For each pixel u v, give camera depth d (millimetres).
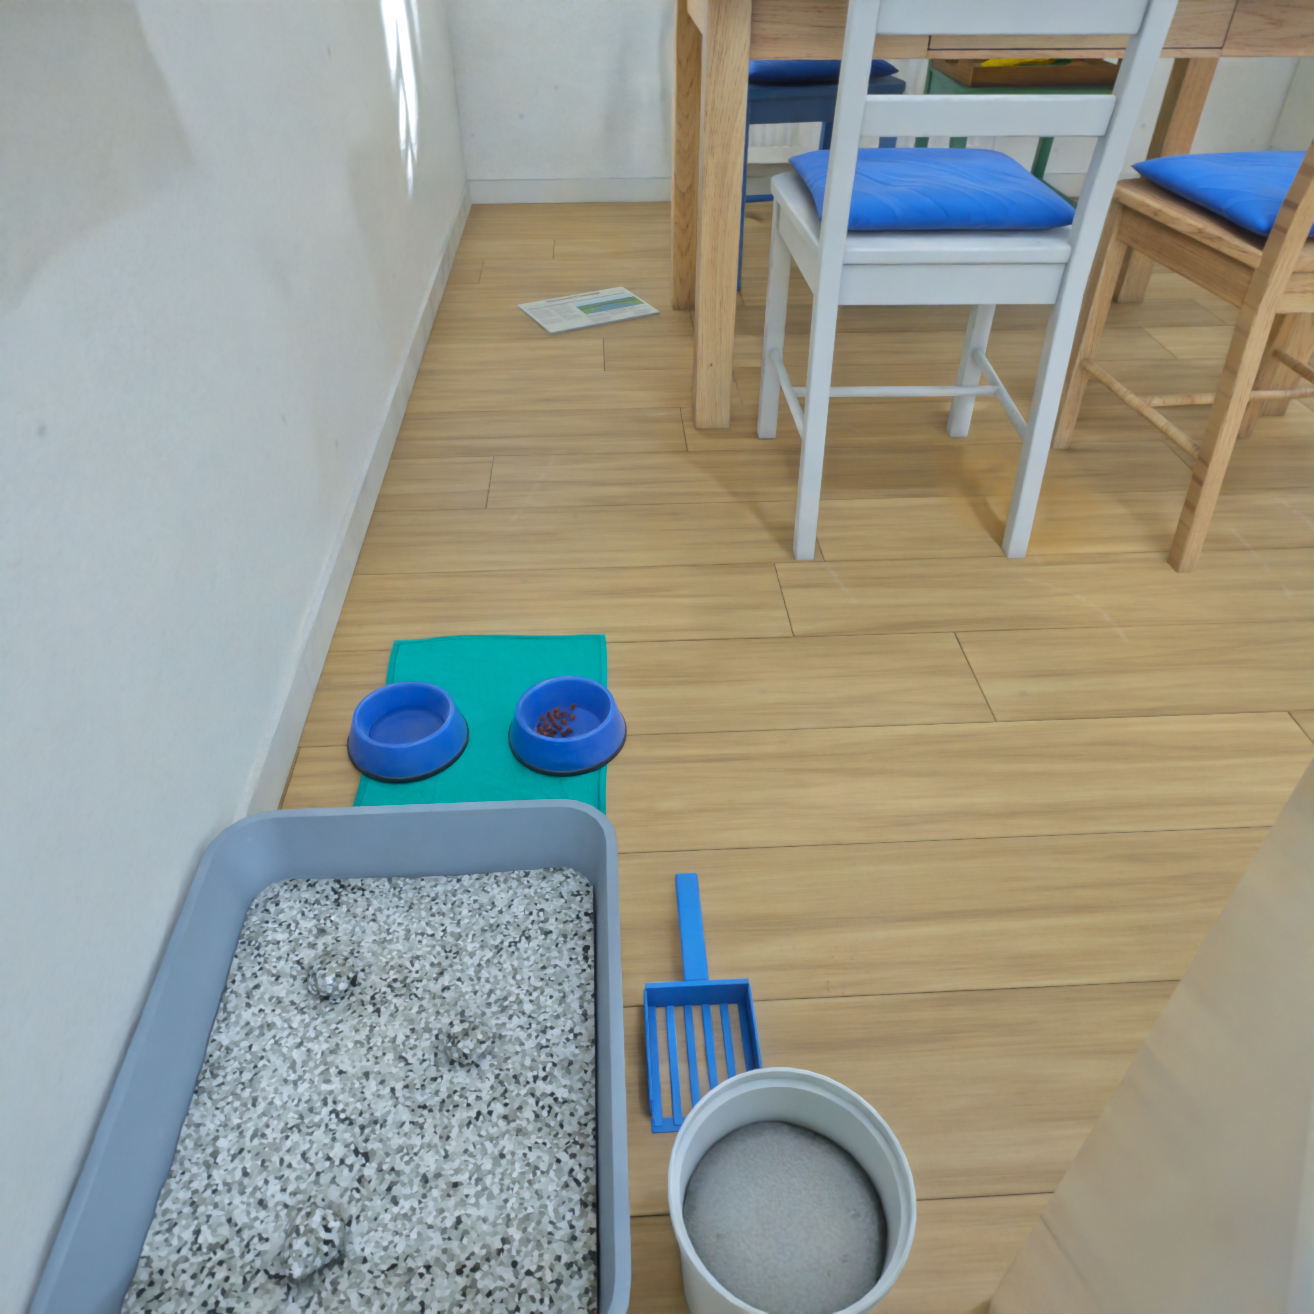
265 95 1235
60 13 763
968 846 1121
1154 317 2405
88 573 777
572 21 2873
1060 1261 516
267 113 1241
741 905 1057
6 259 683
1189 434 1919
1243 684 1341
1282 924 338
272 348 1230
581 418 1967
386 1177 788
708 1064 915
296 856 1007
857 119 1205
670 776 1205
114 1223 727
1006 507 1703
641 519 1669
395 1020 897
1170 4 1122
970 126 1223
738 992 954
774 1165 749
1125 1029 947
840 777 1204
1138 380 2116
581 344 2263
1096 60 2422
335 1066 861
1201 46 1580
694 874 1048
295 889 1007
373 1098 837
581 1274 737
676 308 2428
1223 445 1437
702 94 1599
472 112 3006
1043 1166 847
